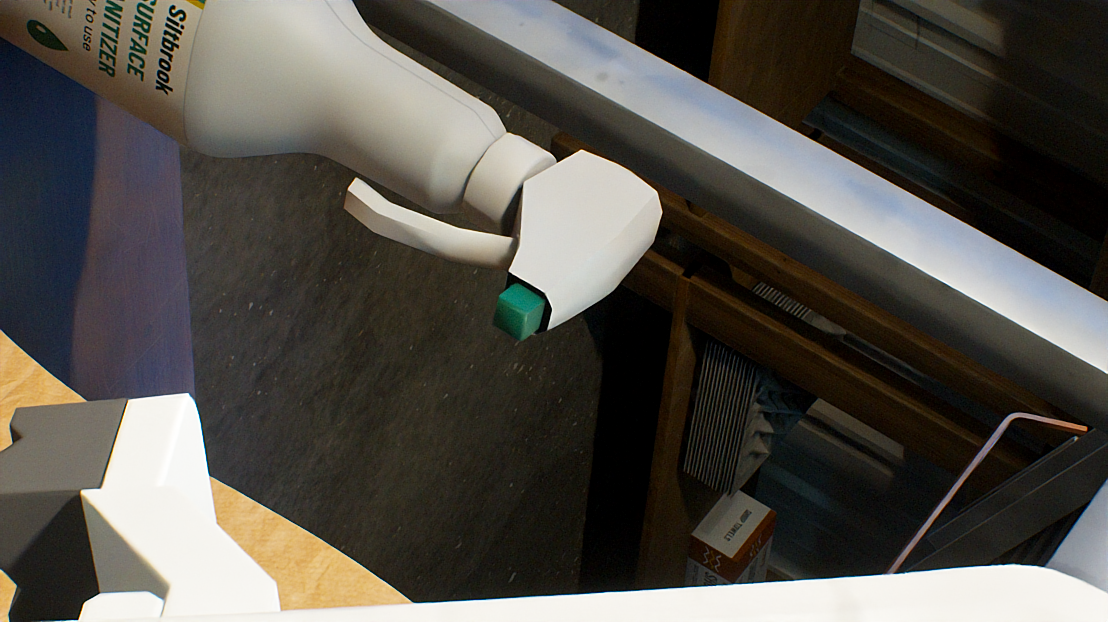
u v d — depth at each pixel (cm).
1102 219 362.6
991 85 371.0
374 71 94.9
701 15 385.7
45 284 117.1
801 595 16.9
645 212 93.3
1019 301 107.1
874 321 348.3
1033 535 155.2
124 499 20.3
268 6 94.8
